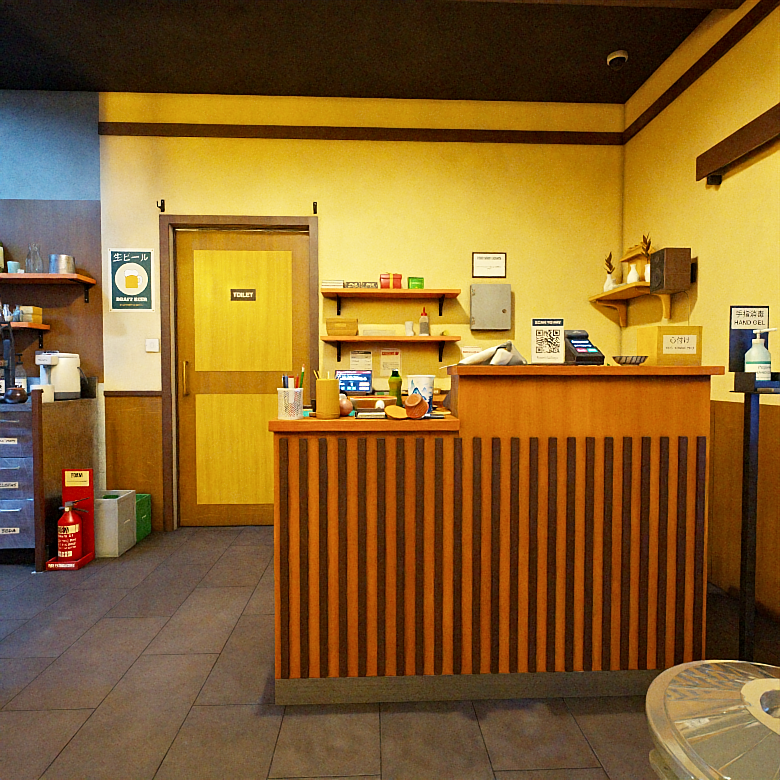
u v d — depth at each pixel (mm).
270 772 1333
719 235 2473
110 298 3298
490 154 3374
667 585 1648
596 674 1645
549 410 1613
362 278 3364
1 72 3045
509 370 1558
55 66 2986
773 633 2045
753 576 1717
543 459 1617
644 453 1618
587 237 3419
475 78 3107
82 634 2037
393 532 1604
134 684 1710
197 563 2796
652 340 1643
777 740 727
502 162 3379
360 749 1415
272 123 3307
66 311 3290
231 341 3416
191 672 1778
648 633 1651
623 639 1635
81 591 2437
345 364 3378
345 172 3337
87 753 1400
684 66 2748
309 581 1598
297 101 3309
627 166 3361
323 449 1574
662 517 1628
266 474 3455
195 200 3302
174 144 3285
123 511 2953
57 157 3256
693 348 1622
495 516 1604
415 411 1549
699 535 1635
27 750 1411
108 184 3275
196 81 3139
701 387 1631
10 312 3207
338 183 3337
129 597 2372
